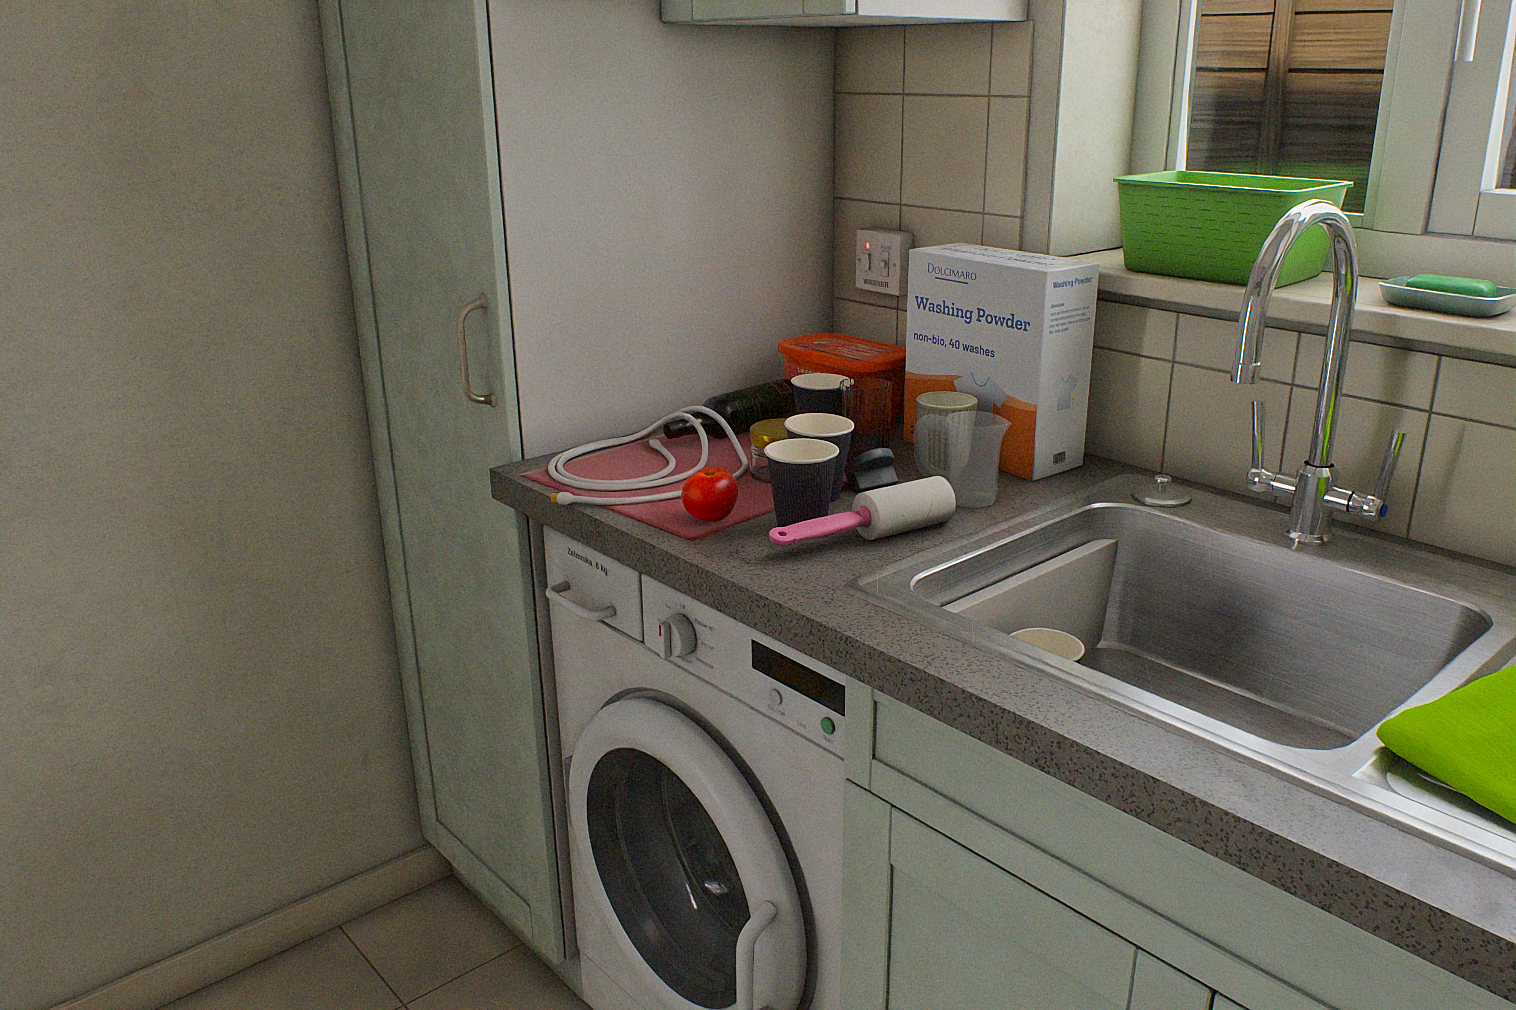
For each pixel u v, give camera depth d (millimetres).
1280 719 1254
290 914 1986
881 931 1189
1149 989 945
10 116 1455
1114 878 953
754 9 1386
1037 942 1027
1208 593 1320
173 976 1872
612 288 1577
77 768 1709
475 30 1364
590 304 1560
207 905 1898
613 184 1537
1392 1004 794
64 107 1491
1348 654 1212
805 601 1137
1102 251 1611
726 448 1586
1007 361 1445
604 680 1565
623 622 1485
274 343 1747
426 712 1990
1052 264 1412
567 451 1557
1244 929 871
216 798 1863
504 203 1442
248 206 1673
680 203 1615
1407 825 788
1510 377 1162
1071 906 987
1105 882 961
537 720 1679
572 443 1597
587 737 1539
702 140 1612
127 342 1612
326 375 1812
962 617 1096
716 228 1666
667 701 1475
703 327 1696
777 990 1352
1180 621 1352
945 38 1574
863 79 1698
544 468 1513
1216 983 894
